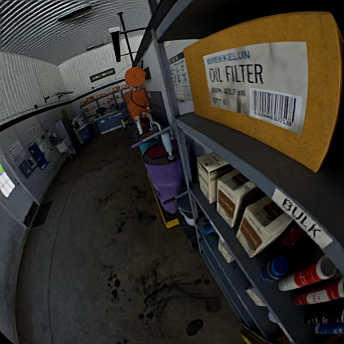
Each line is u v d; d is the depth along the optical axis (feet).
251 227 1.053
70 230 6.662
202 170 1.807
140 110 12.304
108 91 24.671
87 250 5.481
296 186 0.467
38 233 6.490
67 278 4.037
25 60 7.766
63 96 20.331
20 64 6.958
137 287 3.917
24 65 7.858
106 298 3.461
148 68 7.755
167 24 0.733
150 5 3.450
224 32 0.600
